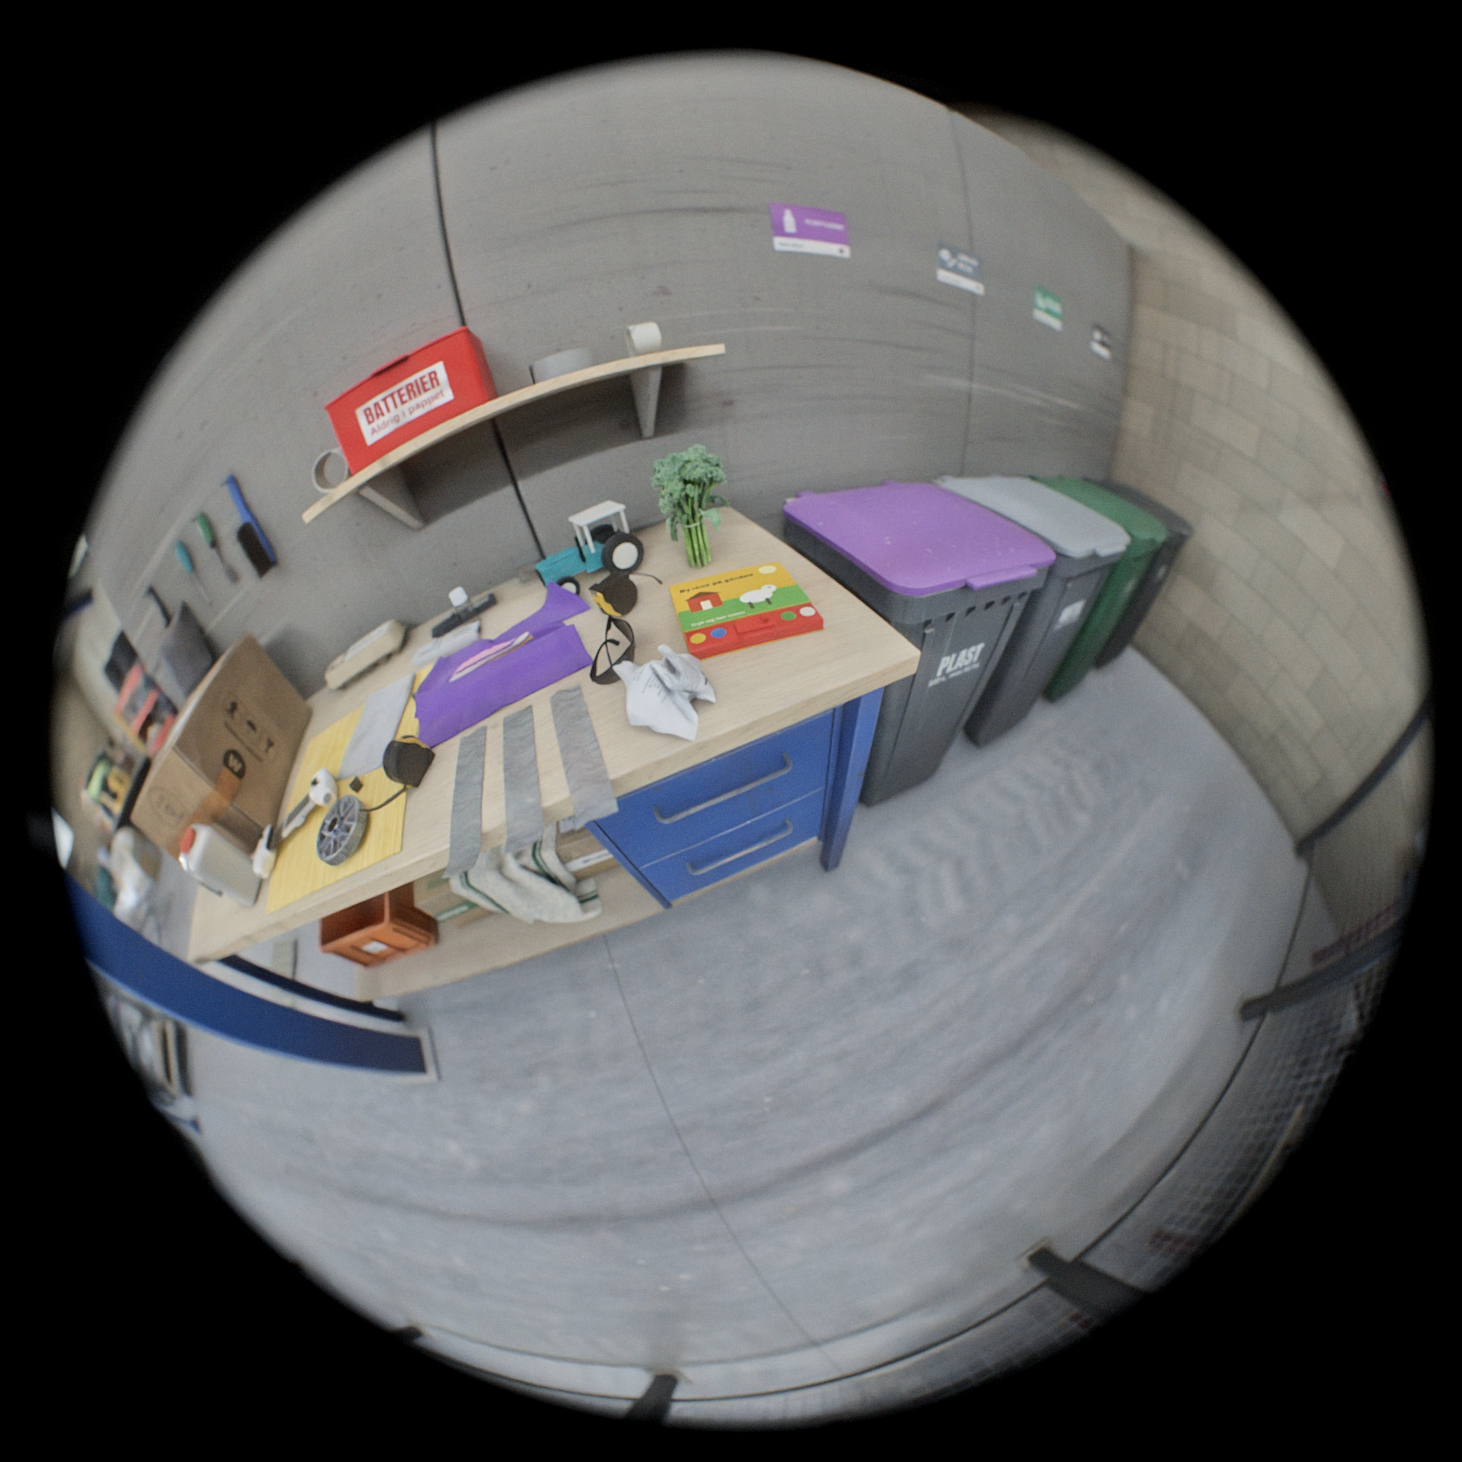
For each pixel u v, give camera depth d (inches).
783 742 25.85
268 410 9.06
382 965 34.30
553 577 26.98
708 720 19.11
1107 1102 21.45
